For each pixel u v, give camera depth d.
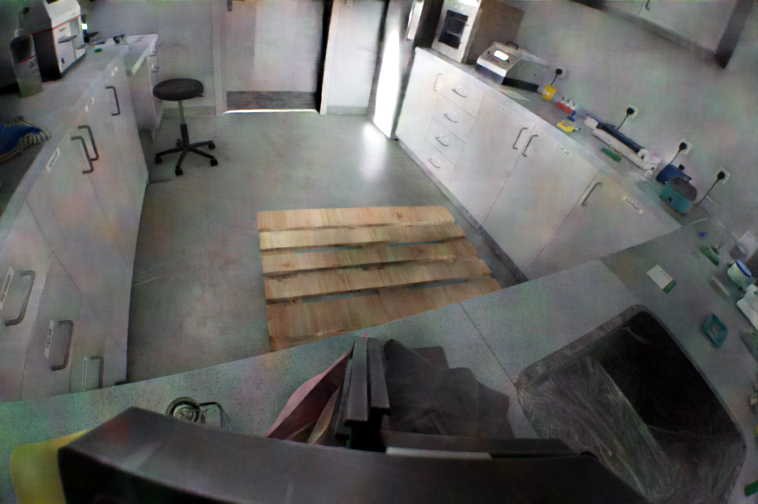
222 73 2.522
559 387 0.640
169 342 1.208
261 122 2.773
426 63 2.304
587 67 1.757
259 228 1.595
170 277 1.430
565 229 1.539
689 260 0.815
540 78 1.951
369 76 3.054
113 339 0.937
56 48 0.763
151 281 1.387
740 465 0.337
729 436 0.409
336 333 1.399
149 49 1.750
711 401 0.456
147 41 1.805
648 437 0.574
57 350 0.580
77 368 0.655
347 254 1.593
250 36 2.412
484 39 2.035
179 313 1.312
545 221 1.643
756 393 0.436
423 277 1.590
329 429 0.113
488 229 2.047
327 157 2.531
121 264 1.149
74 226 0.771
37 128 0.572
